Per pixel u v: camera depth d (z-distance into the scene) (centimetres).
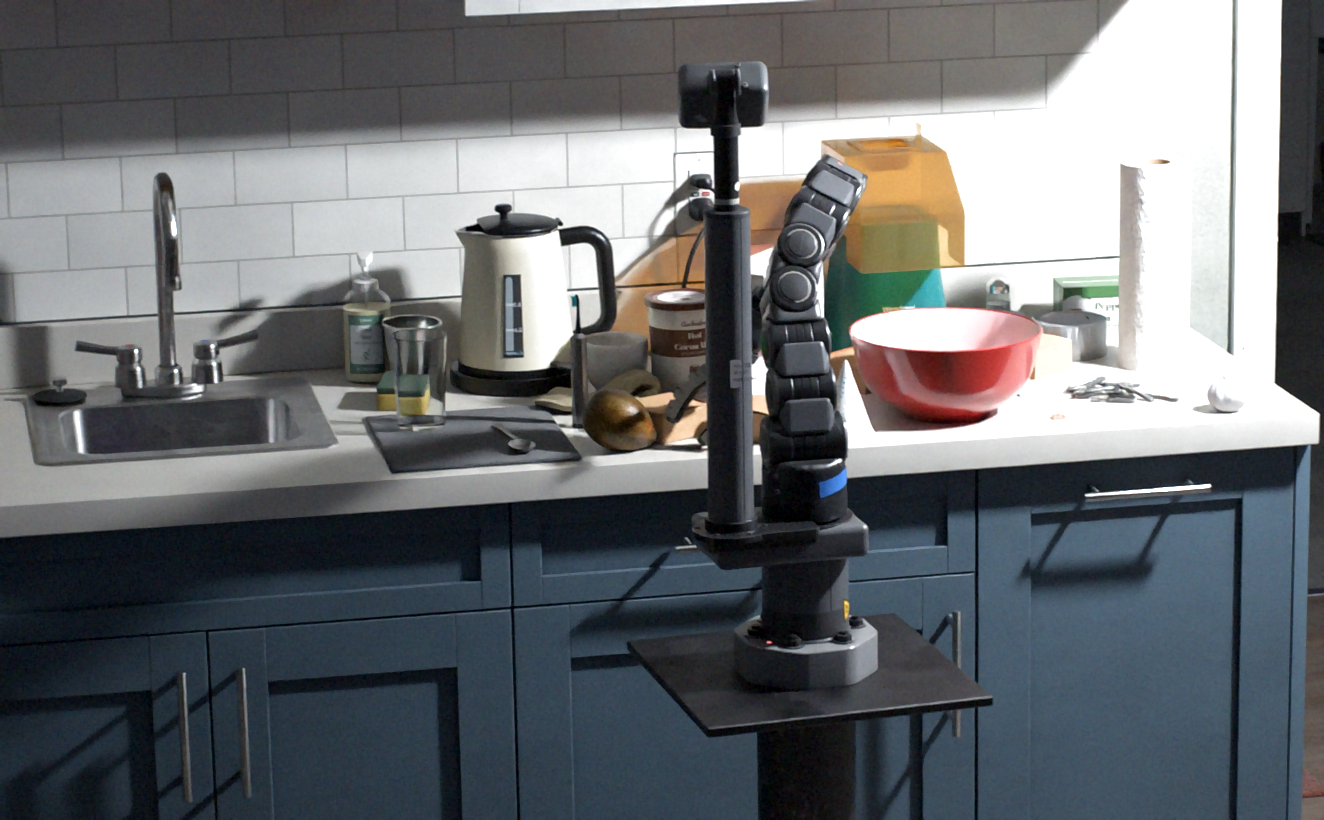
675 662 453.6
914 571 494.1
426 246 531.2
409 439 490.1
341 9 521.6
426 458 480.8
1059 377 519.6
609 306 521.1
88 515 466.1
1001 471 493.7
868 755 499.0
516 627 484.0
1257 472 501.6
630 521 485.1
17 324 521.8
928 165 519.2
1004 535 495.7
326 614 478.2
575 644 486.2
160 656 474.7
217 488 470.3
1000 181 547.3
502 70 528.2
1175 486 495.2
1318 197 1099.9
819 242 447.8
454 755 486.6
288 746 481.6
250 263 526.3
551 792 489.7
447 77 526.8
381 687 482.6
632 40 531.3
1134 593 502.3
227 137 521.9
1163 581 502.8
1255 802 511.7
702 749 493.8
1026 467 494.3
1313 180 1120.0
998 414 500.7
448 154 529.1
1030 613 499.7
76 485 472.3
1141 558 501.4
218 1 517.7
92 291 522.3
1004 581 497.0
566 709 487.7
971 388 490.4
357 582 479.0
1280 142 1023.9
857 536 442.9
